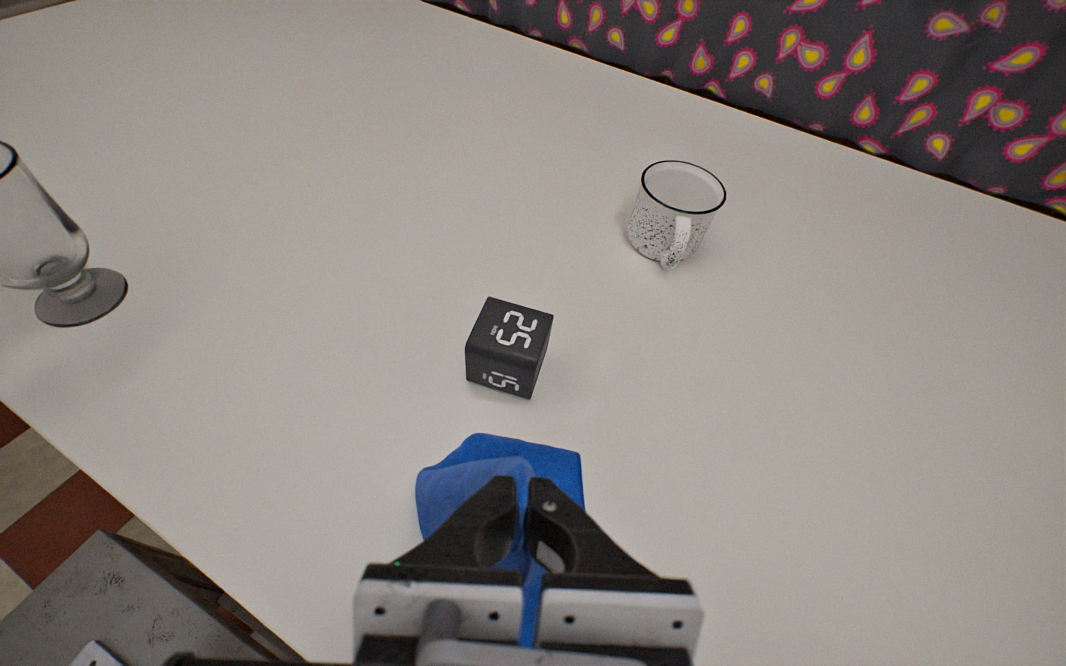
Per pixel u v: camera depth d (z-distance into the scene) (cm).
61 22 73.7
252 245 48.3
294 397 38.4
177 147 57.1
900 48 62.4
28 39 69.7
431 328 43.9
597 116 70.5
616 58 81.7
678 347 45.1
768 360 45.0
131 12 77.9
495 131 65.5
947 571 34.5
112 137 57.2
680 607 11.8
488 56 79.5
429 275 47.9
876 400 43.3
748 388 42.9
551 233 53.5
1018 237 60.9
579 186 59.4
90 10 77.1
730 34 71.7
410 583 11.7
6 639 52.2
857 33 63.2
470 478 23.9
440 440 37.3
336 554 31.7
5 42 68.6
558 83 75.8
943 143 65.5
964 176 67.9
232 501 33.2
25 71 64.4
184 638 53.6
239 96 65.2
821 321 48.8
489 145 63.2
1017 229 62.0
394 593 11.4
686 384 42.5
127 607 54.9
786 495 37.0
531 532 17.4
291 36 77.7
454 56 78.4
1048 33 53.9
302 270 46.8
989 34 57.3
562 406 40.1
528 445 36.3
